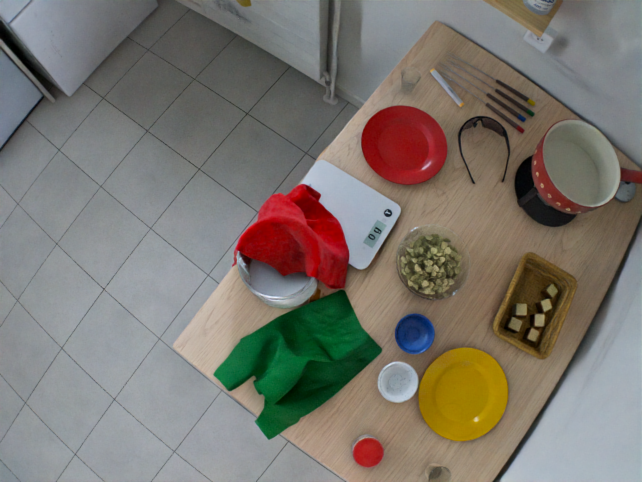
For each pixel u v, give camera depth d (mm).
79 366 1746
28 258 1845
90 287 1817
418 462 973
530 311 1037
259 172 1918
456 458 973
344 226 1072
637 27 810
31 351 1757
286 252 976
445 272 1039
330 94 1996
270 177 1913
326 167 1104
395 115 1135
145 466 1661
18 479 1630
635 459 594
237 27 1871
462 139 1139
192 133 1960
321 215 1059
